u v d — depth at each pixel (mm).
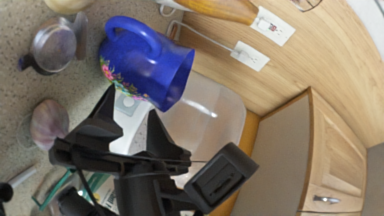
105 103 107
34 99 85
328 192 222
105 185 259
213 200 71
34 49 63
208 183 77
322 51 264
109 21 102
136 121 231
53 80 105
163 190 98
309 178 232
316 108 330
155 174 105
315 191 218
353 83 252
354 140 347
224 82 572
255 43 367
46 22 62
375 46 124
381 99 183
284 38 303
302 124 350
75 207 145
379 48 121
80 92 160
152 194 93
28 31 50
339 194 223
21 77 61
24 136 76
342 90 300
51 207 114
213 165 81
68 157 67
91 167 78
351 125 363
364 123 302
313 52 284
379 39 106
